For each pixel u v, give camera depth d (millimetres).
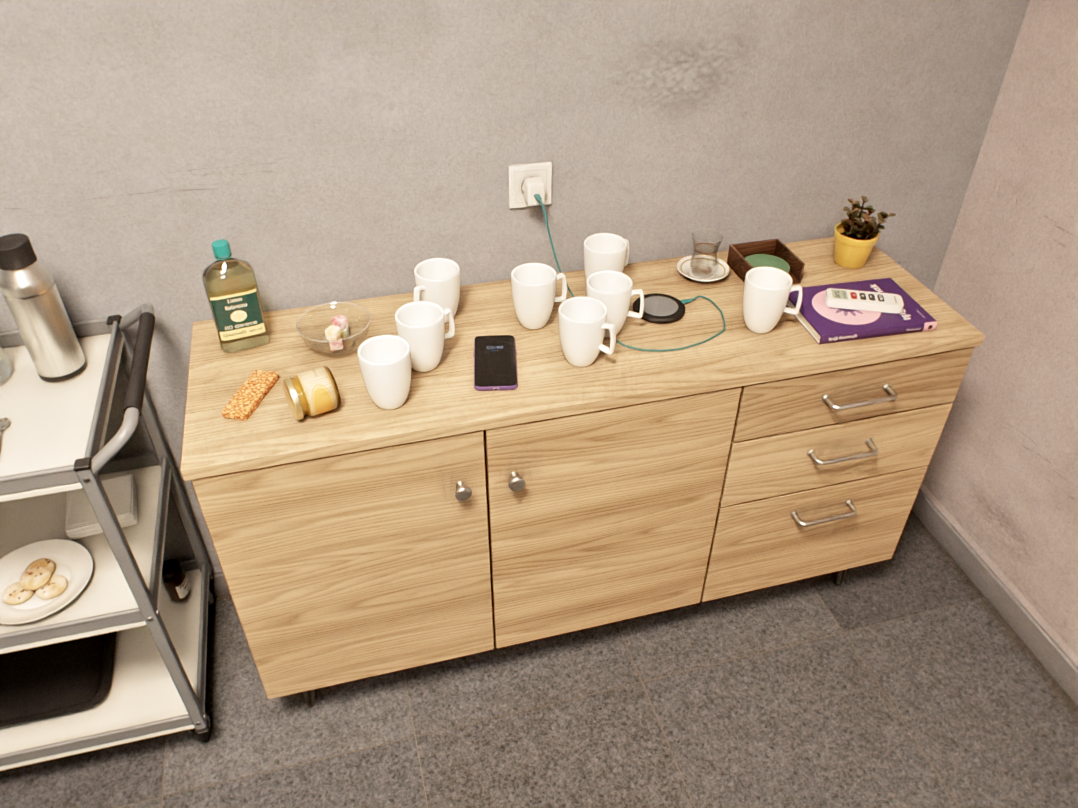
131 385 1285
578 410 1397
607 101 1543
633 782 1672
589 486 1521
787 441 1591
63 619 1425
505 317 1590
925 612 2001
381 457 1351
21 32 1234
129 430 1220
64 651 1750
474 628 1685
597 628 1962
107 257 1473
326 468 1335
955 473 2088
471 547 1537
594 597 1727
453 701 1812
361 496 1390
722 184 1716
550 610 1715
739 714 1790
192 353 1493
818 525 1783
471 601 1631
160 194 1432
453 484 1429
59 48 1260
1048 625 1867
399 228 1587
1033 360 1788
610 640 1936
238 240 1518
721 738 1747
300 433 1325
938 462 2143
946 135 1788
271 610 1499
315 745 1730
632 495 1567
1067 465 1745
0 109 1288
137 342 1378
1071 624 1802
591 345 1423
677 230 1755
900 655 1906
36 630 1370
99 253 1465
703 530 1688
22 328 1339
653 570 1725
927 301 1645
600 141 1588
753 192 1747
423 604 1598
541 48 1453
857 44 1605
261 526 1372
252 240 1525
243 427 1335
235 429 1331
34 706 1649
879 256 1786
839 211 1836
